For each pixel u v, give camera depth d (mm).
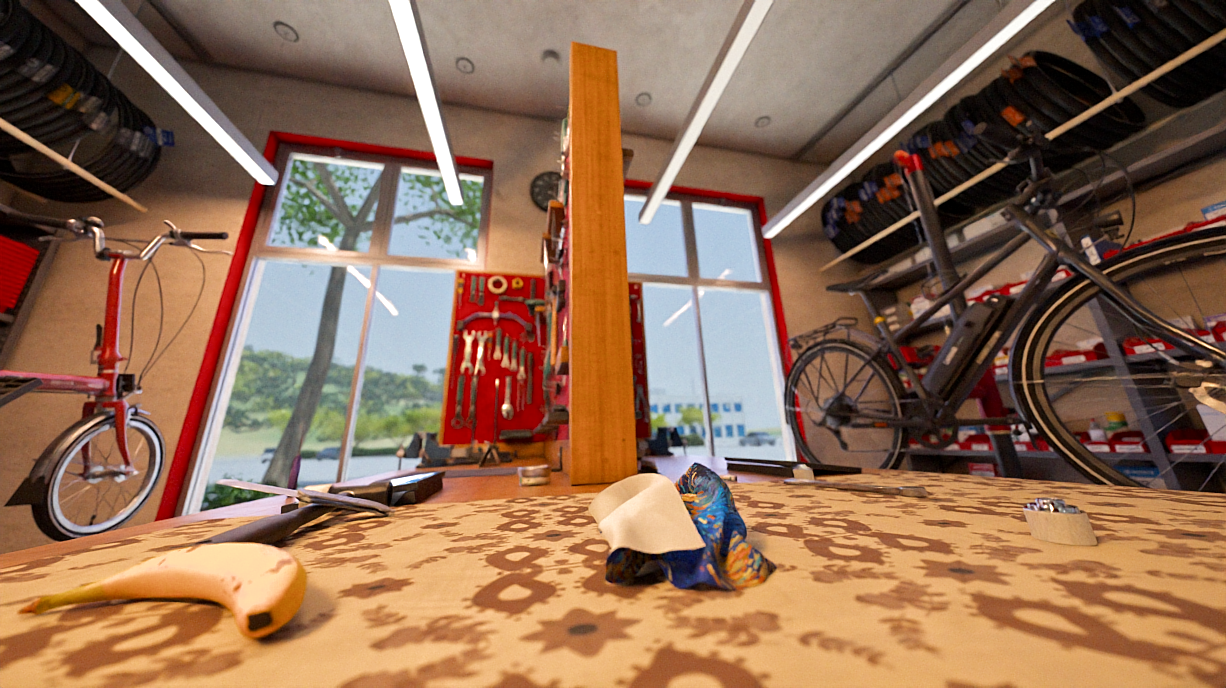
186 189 2309
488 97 2893
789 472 742
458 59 2569
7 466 1771
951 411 1280
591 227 901
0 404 876
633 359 2501
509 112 3041
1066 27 2295
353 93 2768
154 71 1574
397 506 536
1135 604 172
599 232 902
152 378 1997
